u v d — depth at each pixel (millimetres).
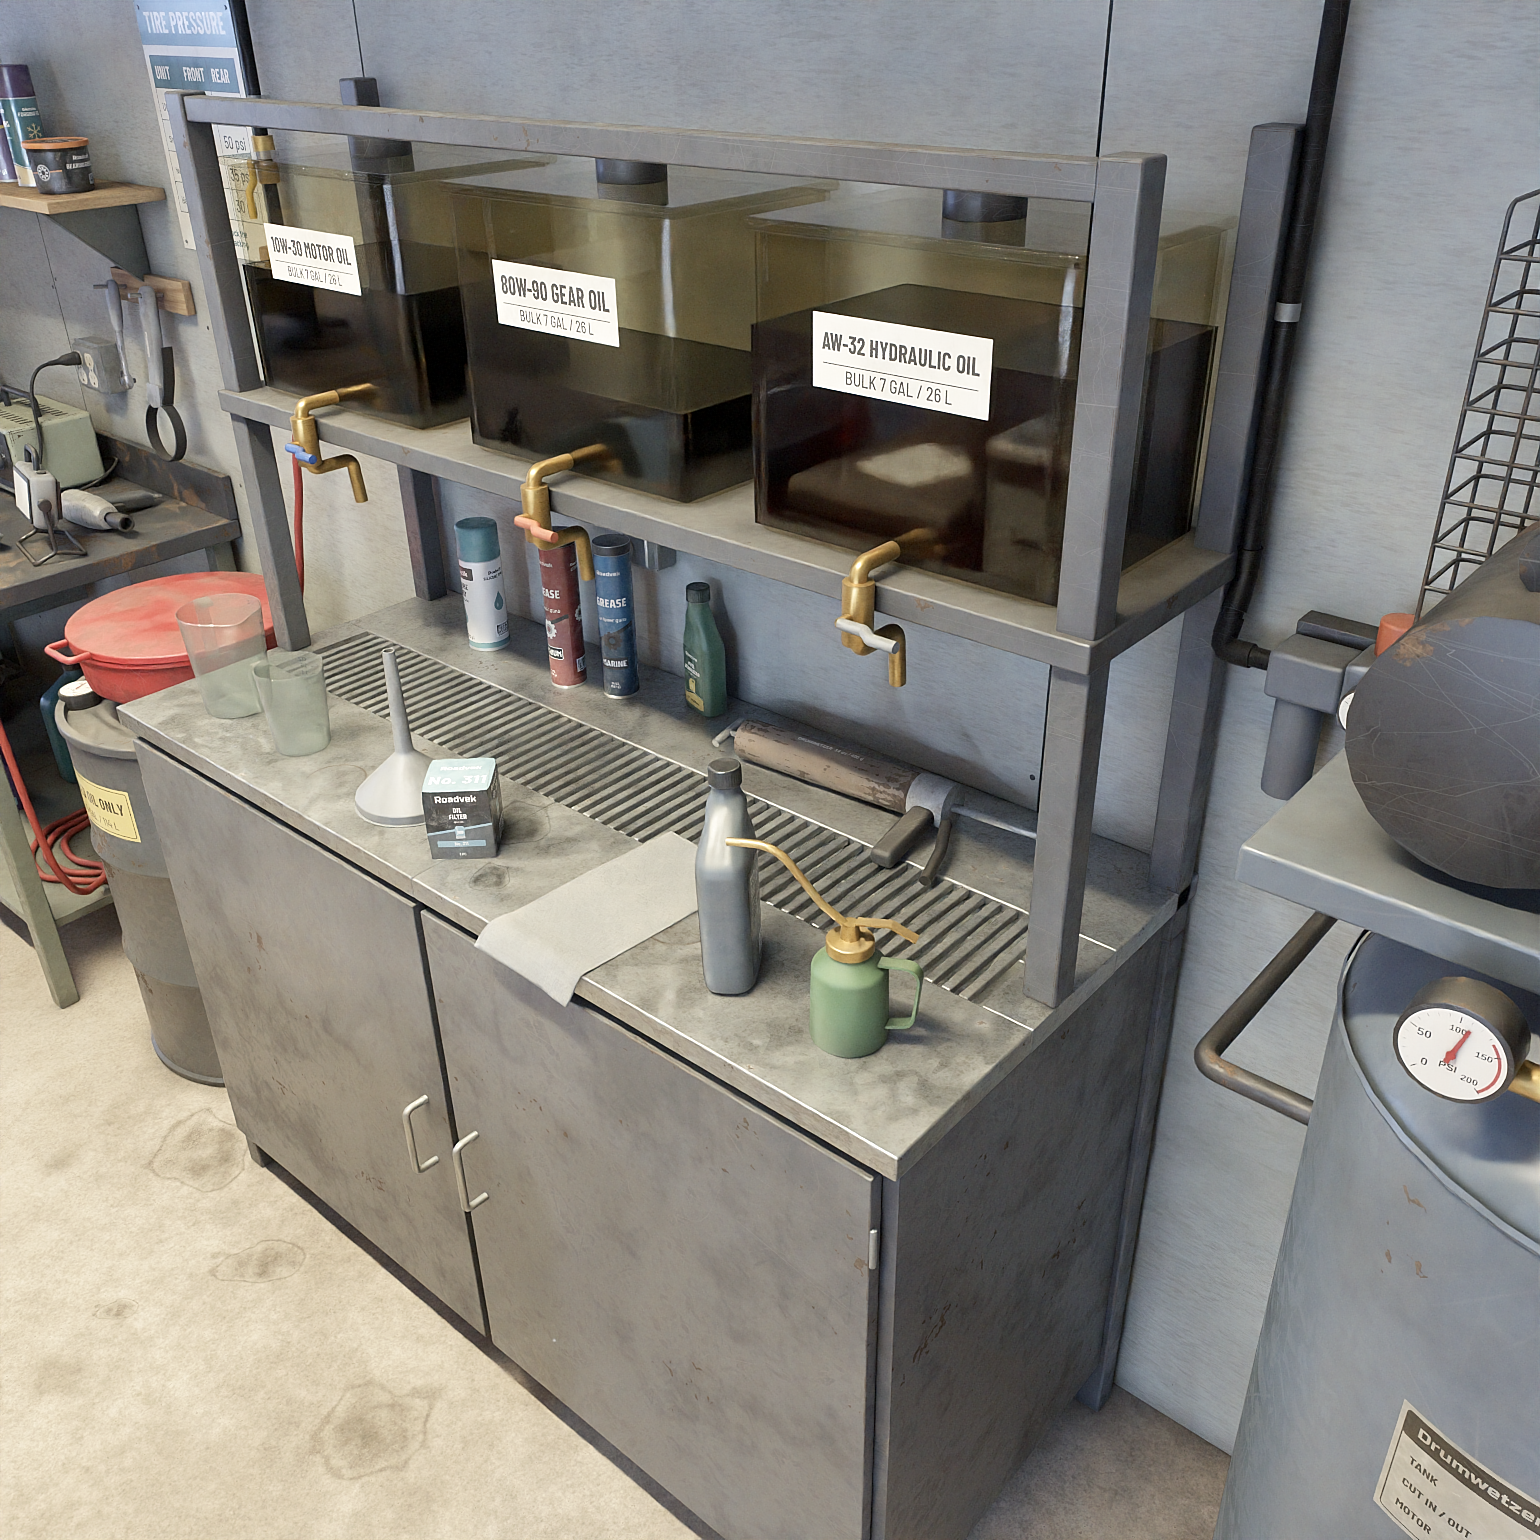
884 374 1309
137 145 2569
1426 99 1199
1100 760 1687
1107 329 1115
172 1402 2111
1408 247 1252
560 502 1630
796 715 2005
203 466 2864
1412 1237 910
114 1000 2947
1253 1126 1748
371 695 2100
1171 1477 1981
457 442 1797
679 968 1510
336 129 1658
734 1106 1402
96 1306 2267
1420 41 1185
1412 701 863
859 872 1667
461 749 1947
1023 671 1711
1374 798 904
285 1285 2297
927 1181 1355
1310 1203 1054
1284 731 1411
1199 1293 1921
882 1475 1527
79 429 2974
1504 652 816
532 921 1584
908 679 1839
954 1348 1555
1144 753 1642
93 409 3106
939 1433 1605
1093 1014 1559
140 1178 2508
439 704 2069
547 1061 1622
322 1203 2450
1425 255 1246
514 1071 1686
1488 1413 890
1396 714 873
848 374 1336
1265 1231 1801
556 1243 1794
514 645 2244
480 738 1975
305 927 1930
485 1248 1949
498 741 1966
